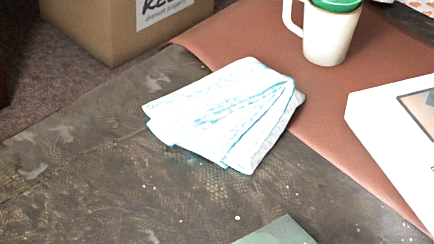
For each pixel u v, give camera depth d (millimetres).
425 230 1063
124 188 1051
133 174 1069
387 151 1092
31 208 1010
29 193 1026
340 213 1067
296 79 1234
